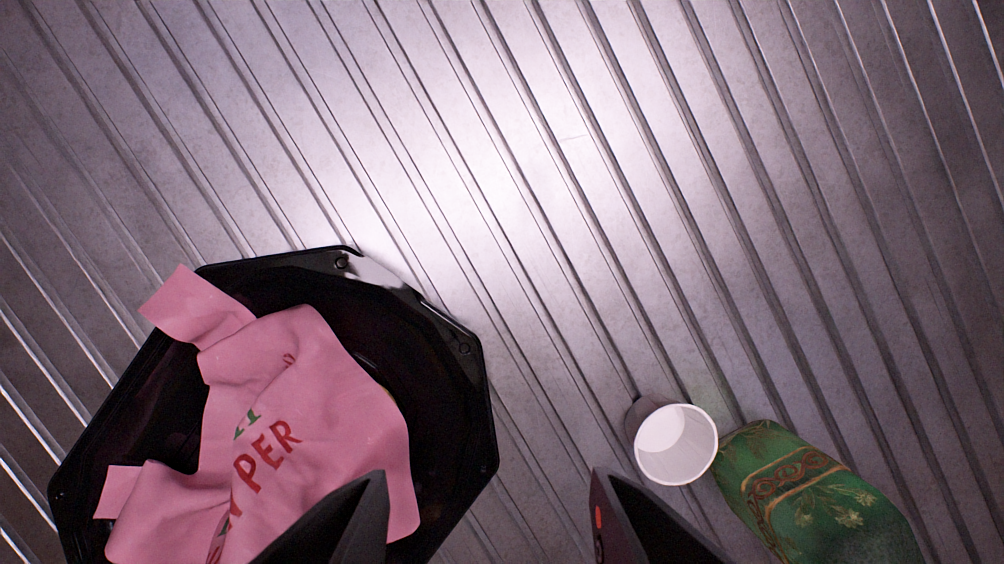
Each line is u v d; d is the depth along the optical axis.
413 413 0.460
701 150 0.461
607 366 0.470
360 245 0.436
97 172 0.411
